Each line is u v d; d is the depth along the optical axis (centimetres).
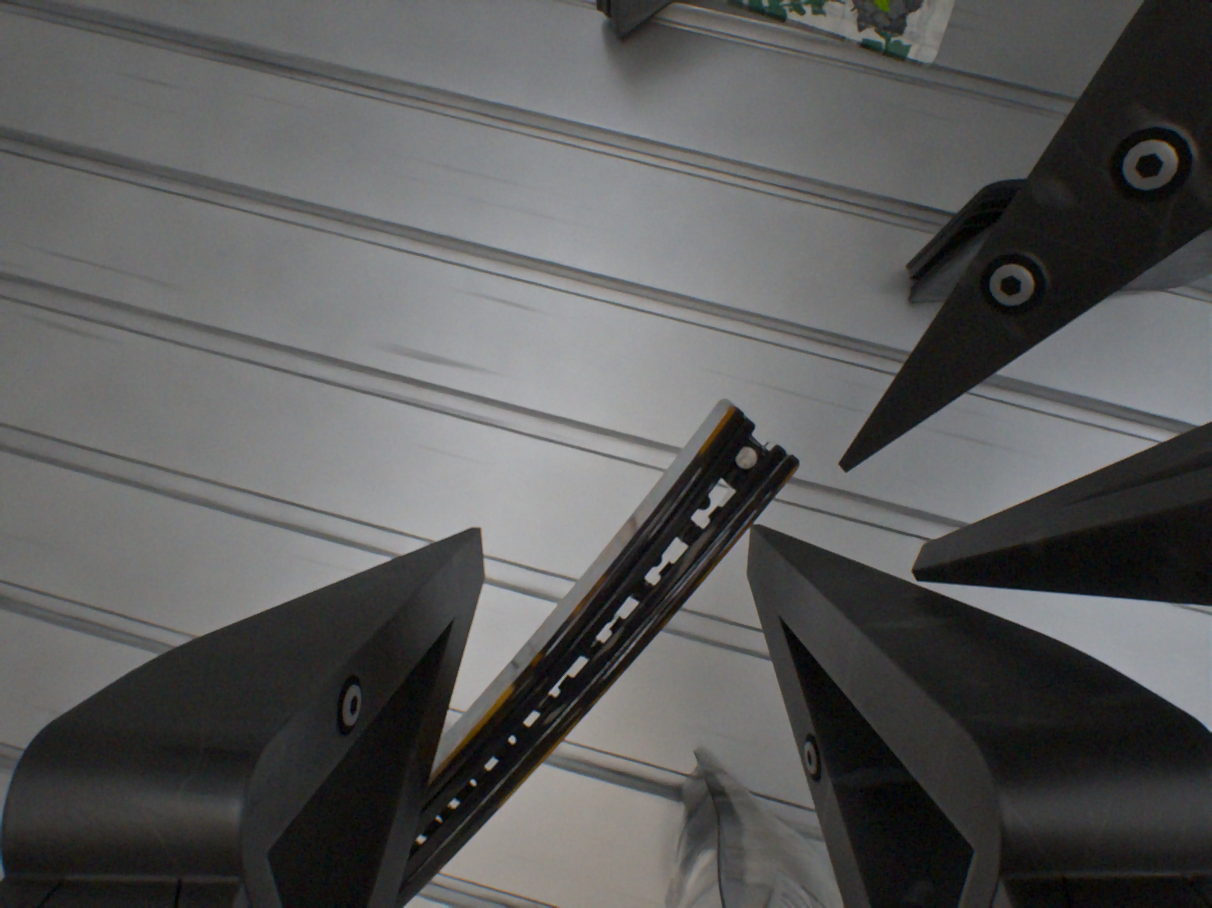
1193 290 36.1
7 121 37.1
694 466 12.4
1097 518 9.1
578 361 35.3
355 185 36.4
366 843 10.4
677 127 36.2
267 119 36.8
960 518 34.3
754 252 35.6
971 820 7.2
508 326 35.6
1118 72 7.2
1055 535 9.3
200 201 36.5
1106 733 7.1
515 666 12.9
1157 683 33.4
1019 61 36.1
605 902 33.2
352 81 37.9
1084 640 33.7
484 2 37.0
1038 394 35.6
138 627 36.0
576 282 36.9
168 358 35.8
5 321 36.2
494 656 34.2
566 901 33.2
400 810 10.8
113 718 7.5
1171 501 8.5
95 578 35.0
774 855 25.3
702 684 33.9
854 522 34.4
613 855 33.4
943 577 10.4
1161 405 34.5
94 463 36.7
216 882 6.9
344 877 10.1
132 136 36.9
